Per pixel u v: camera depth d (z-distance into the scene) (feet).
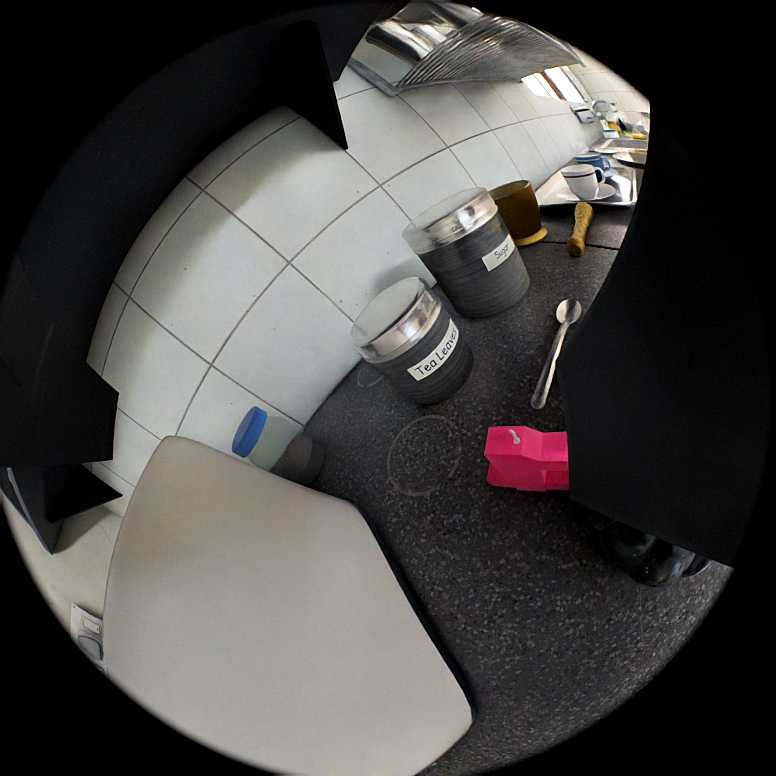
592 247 0.574
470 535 0.453
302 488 0.566
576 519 0.311
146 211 0.431
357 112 0.614
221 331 0.945
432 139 0.820
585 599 0.190
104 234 0.268
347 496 0.793
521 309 0.720
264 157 0.622
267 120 0.488
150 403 0.880
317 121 0.565
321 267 1.018
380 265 1.124
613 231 0.501
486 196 0.515
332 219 0.923
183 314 0.819
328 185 0.825
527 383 0.571
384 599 0.355
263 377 1.134
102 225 0.224
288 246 0.908
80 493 0.500
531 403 0.522
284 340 1.103
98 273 0.368
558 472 0.330
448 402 0.736
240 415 1.160
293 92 0.357
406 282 0.669
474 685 0.175
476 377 0.712
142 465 0.952
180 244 0.662
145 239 0.540
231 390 1.085
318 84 0.303
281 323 1.061
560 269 0.664
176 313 0.798
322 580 0.316
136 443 0.893
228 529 0.274
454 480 0.571
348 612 0.278
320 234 0.939
